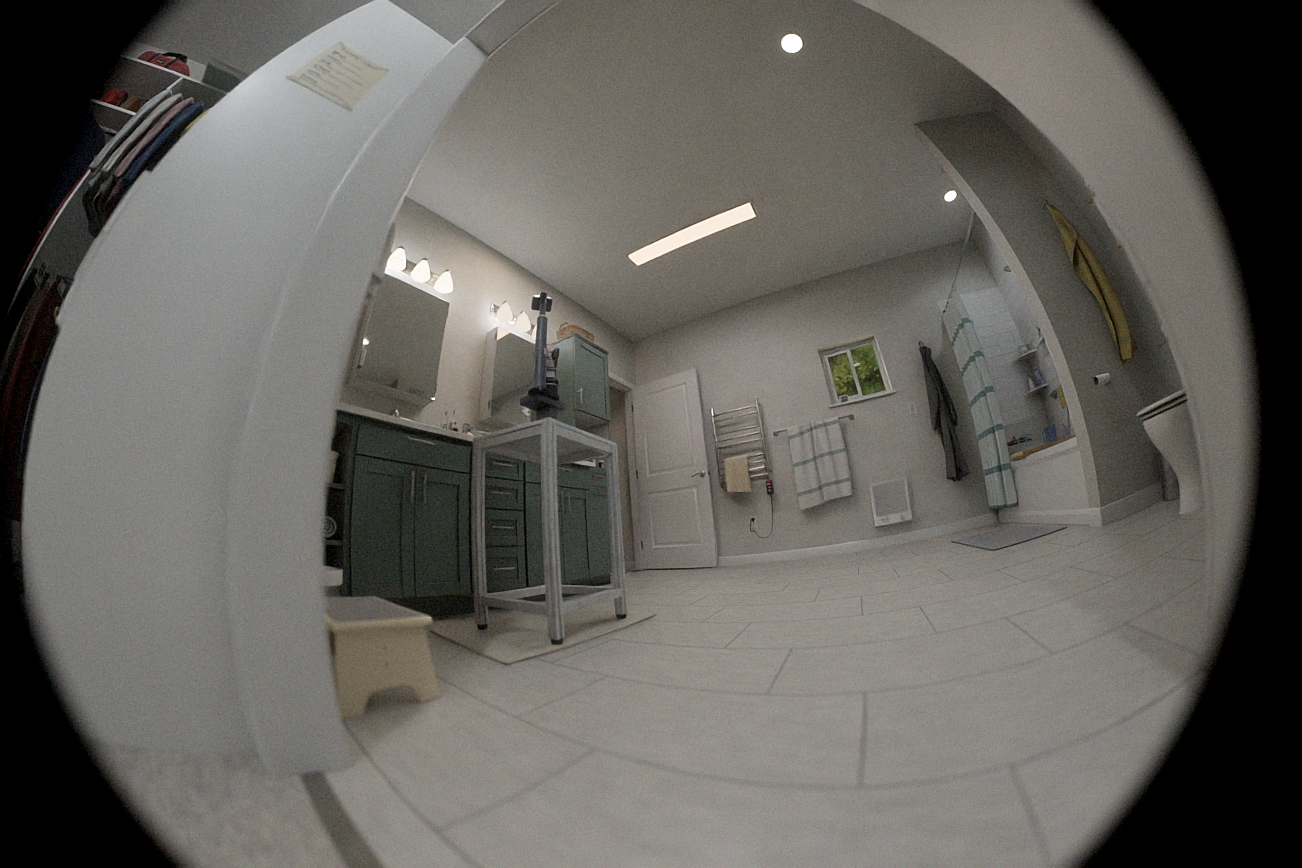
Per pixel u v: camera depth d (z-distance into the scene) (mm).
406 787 282
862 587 1377
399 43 604
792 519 3101
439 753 391
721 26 1144
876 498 2651
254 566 293
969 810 123
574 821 272
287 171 408
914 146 1670
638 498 3945
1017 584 686
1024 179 1028
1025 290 1140
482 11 960
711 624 1251
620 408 4467
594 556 2532
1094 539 631
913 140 1623
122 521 156
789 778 314
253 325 382
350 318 481
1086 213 743
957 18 194
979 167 1221
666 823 265
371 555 1174
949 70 978
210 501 294
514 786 337
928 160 1747
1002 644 426
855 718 417
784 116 1694
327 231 443
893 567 1637
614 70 1441
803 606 1290
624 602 1470
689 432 3710
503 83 1432
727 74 1450
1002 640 441
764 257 3110
